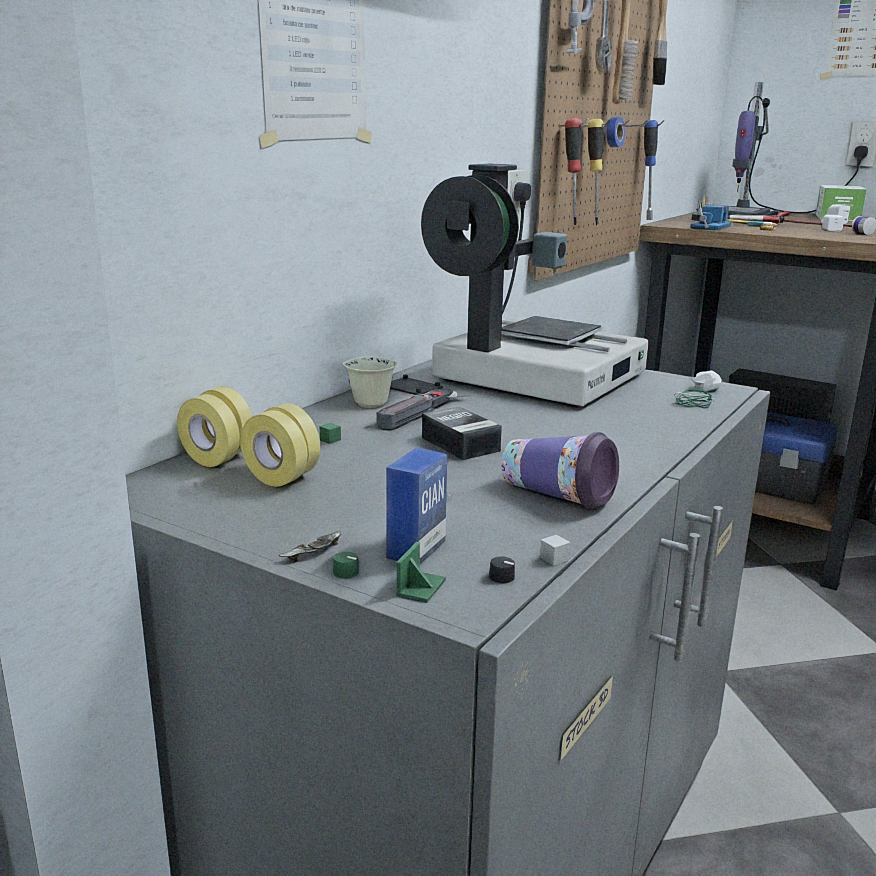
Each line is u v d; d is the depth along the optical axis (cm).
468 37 146.3
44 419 76.8
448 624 74.4
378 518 93.7
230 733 93.3
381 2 126.1
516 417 126.2
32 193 71.7
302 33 114.0
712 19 245.2
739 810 157.2
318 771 86.9
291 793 90.4
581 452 93.2
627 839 120.3
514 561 81.8
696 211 264.3
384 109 131.5
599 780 102.6
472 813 77.6
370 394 127.5
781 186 267.4
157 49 96.3
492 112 157.4
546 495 100.2
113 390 82.3
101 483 83.3
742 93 266.0
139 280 100.5
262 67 109.4
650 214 214.6
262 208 114.5
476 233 124.6
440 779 77.7
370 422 123.1
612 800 109.4
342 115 123.7
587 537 90.3
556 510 96.4
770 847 149.3
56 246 74.4
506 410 129.2
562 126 175.5
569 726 89.2
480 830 76.9
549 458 96.0
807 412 263.1
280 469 99.8
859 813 157.0
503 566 80.8
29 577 78.7
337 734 83.7
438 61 140.5
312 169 120.9
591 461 92.8
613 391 139.1
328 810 87.8
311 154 120.2
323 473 105.2
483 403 132.1
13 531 76.4
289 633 83.3
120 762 92.5
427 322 153.3
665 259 232.0
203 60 101.8
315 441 101.0
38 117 70.8
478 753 74.4
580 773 95.6
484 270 130.3
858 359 269.3
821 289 269.4
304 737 86.6
